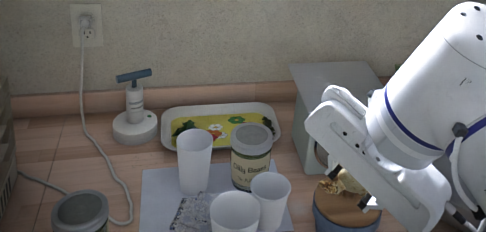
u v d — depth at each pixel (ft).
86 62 4.395
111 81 4.504
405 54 4.975
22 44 4.234
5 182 3.467
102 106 4.515
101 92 4.468
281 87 4.788
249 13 4.505
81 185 3.765
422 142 1.937
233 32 4.546
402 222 2.259
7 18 4.133
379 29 4.815
